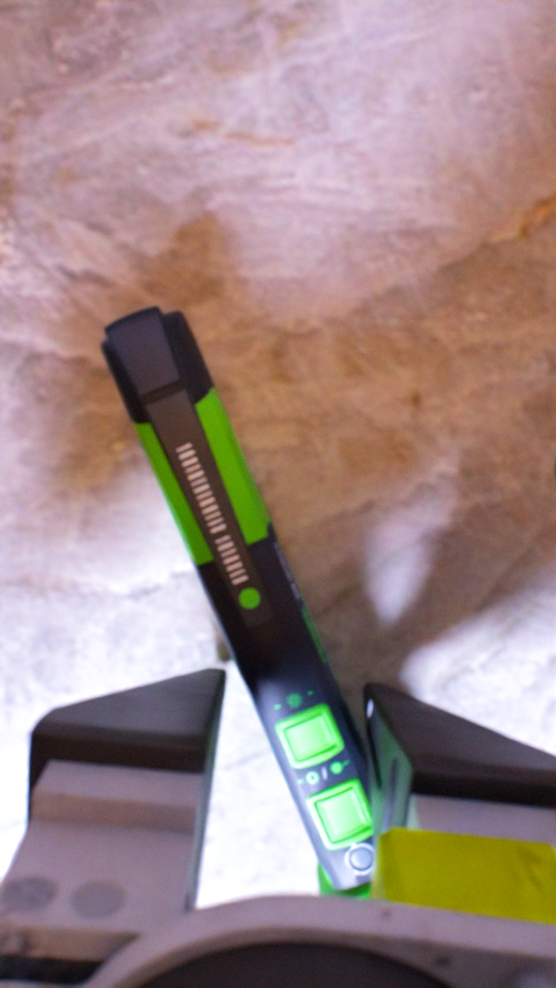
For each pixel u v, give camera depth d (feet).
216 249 0.585
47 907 0.319
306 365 0.594
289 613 0.535
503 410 0.603
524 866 0.324
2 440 0.587
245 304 0.589
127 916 0.319
